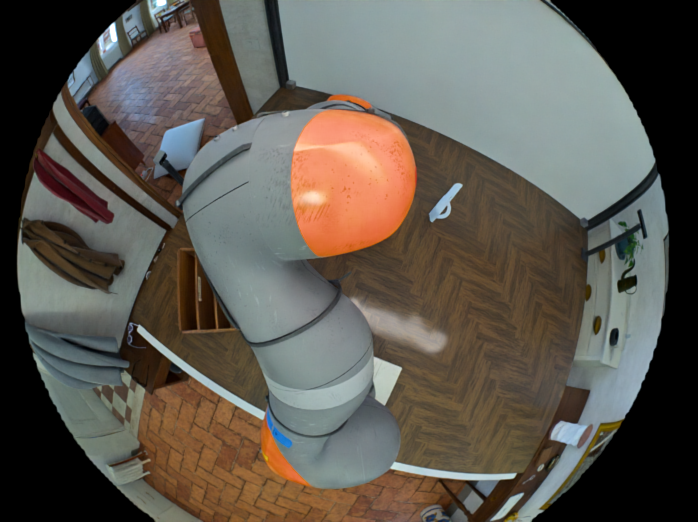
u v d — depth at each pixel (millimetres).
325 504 1234
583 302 808
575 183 790
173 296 783
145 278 1220
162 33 3317
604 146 519
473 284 825
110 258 806
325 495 1265
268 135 160
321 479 273
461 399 710
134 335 1119
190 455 1289
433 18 533
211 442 1351
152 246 1232
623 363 546
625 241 679
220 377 714
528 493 567
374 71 857
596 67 248
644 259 583
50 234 418
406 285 820
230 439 1374
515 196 939
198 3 664
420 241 864
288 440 259
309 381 218
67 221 579
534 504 427
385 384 717
